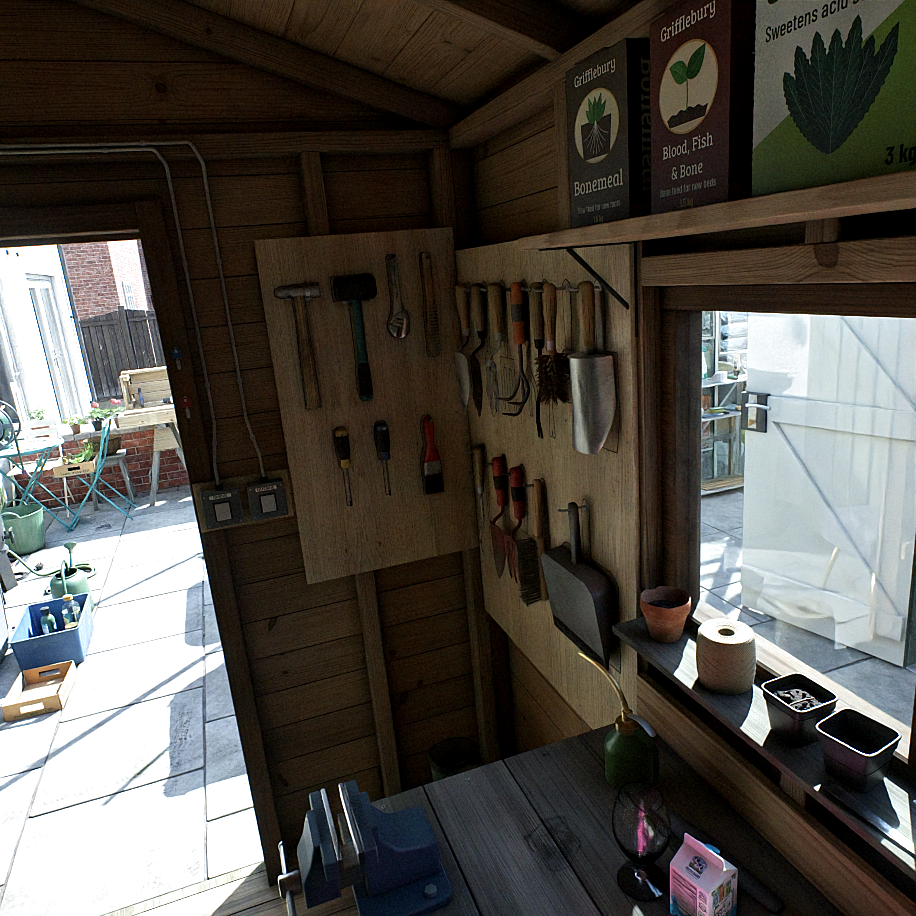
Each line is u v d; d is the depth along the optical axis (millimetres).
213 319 1763
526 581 1621
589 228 883
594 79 943
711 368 5151
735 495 5086
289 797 2142
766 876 972
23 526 5054
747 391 3201
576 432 1265
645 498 1217
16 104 1528
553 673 1711
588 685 1533
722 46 715
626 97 888
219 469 1851
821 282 796
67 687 3239
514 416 1558
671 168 829
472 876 1013
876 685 2810
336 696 2120
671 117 813
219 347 1783
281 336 1750
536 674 2051
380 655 2061
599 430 1231
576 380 1232
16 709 3070
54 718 3070
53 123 1559
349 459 1854
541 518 1585
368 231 1846
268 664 2021
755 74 673
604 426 1229
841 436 2890
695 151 782
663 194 852
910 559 2767
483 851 1055
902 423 2658
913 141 540
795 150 644
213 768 2659
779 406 3067
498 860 1036
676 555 1219
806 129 629
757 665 1059
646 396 1171
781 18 635
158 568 4659
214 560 1830
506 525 1843
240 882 2132
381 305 1819
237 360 1797
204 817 2423
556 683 1703
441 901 962
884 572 2865
